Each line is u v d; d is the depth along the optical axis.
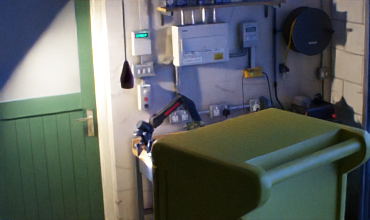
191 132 3.249
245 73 4.946
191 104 4.430
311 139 3.121
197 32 4.624
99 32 4.562
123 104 4.634
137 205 4.809
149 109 4.721
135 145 4.343
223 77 4.898
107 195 4.863
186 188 3.077
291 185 3.088
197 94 4.845
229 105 4.922
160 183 3.191
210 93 4.885
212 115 4.885
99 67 4.619
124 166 4.743
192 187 3.043
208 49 4.663
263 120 3.421
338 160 3.305
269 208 3.014
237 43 4.881
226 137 3.163
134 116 4.687
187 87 4.800
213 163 2.880
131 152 4.741
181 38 4.586
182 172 3.049
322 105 4.973
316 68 5.208
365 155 3.191
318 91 5.265
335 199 3.357
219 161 2.863
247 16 4.863
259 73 4.970
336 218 3.393
